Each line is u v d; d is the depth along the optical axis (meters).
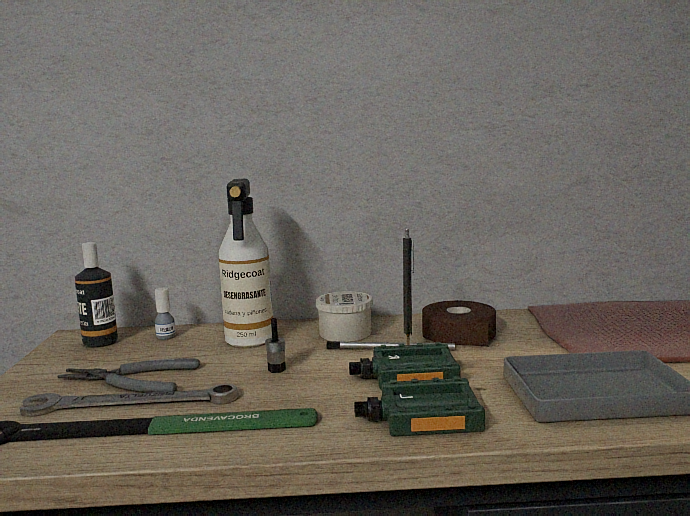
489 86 0.869
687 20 0.863
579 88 0.875
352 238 0.903
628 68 0.872
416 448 0.548
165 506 0.567
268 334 0.815
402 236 0.906
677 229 0.920
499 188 0.898
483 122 0.879
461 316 0.799
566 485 0.578
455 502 0.577
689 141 0.895
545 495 0.580
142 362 0.738
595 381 0.662
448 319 0.789
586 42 0.863
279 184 0.884
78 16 0.831
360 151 0.880
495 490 0.577
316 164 0.881
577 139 0.888
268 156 0.876
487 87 0.870
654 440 0.547
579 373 0.684
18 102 0.849
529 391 0.599
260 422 0.592
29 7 0.826
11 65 0.840
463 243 0.911
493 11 0.850
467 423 0.568
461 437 0.564
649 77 0.876
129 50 0.842
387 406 0.588
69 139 0.861
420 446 0.551
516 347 0.774
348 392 0.665
